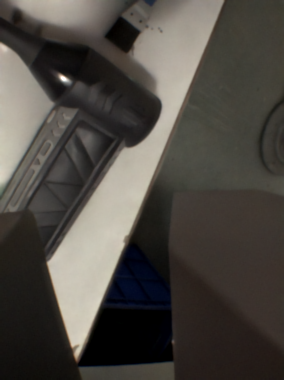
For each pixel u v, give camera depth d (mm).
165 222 1405
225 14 1154
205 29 268
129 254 1275
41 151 221
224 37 1189
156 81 269
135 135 233
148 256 1438
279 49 1312
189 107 1244
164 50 261
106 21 234
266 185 1579
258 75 1318
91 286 321
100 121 223
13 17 207
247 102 1346
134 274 1116
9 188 236
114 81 212
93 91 206
